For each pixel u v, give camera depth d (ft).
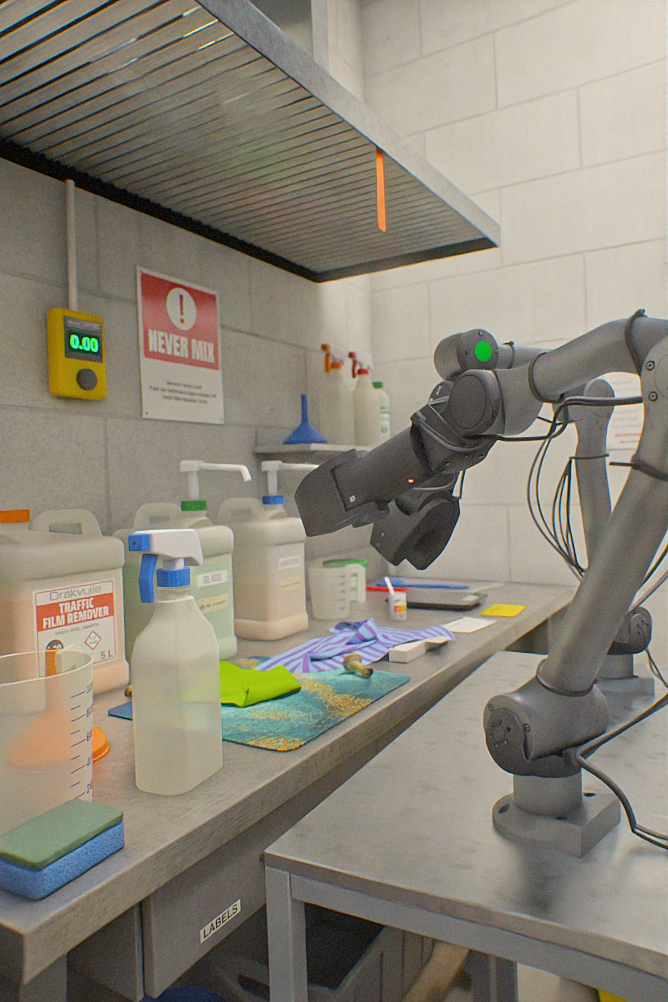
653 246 5.804
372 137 3.680
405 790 2.495
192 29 2.832
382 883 1.932
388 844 2.128
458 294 6.703
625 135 5.875
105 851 1.916
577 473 3.522
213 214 4.891
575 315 6.154
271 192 4.558
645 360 1.743
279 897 2.097
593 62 5.982
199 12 2.728
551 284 6.250
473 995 4.835
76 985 4.044
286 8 4.841
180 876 2.269
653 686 3.436
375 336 7.180
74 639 3.350
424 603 5.369
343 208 4.857
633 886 1.854
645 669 3.581
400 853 2.073
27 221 3.839
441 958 4.741
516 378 2.181
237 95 3.342
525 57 6.279
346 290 6.791
